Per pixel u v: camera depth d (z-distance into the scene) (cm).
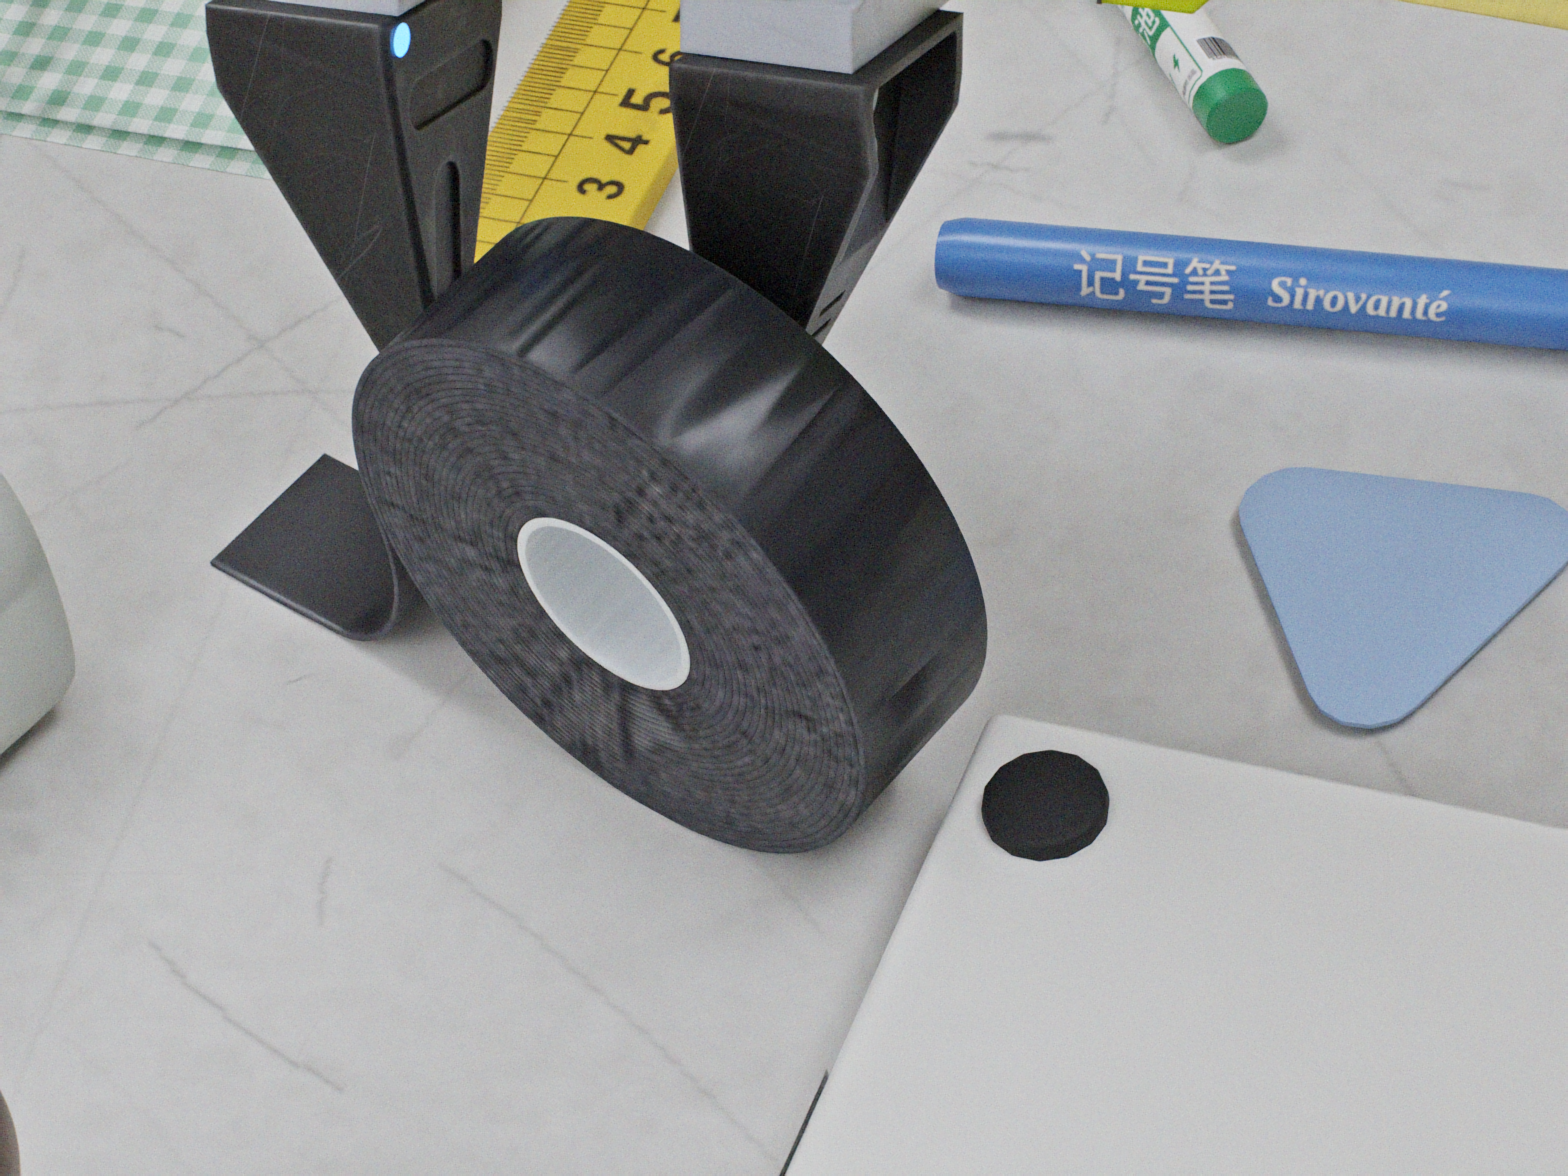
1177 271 61.4
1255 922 52.0
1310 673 57.1
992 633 58.8
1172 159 64.5
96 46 69.1
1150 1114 50.4
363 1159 54.4
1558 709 56.5
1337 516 58.6
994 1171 50.2
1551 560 57.8
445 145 55.5
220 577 61.5
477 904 56.9
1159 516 59.8
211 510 62.4
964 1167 50.3
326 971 56.5
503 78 67.9
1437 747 56.4
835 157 51.8
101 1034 56.3
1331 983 51.3
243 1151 54.7
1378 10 66.1
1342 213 63.3
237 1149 54.7
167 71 68.4
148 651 60.7
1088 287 61.9
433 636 60.2
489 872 57.2
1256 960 51.7
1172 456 60.5
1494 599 57.4
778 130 51.8
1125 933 52.2
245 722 59.6
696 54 52.2
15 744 59.9
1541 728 56.3
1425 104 64.6
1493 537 58.0
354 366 64.0
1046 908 52.6
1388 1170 49.4
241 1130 54.9
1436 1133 49.6
